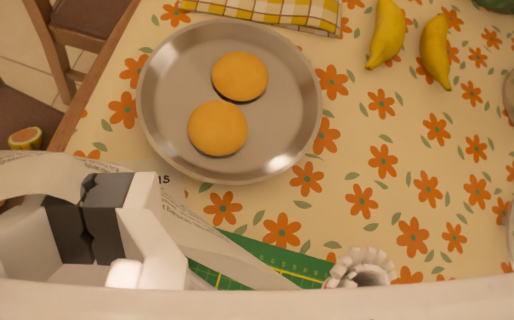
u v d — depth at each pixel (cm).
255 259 14.3
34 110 69.7
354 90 44.6
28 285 5.9
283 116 42.3
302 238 39.0
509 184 44.4
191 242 12.3
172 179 38.8
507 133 46.5
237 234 38.0
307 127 41.2
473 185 43.5
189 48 42.8
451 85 47.1
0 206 63.7
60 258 9.7
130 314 5.5
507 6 49.7
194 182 39.1
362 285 36.7
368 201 41.1
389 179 42.1
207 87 42.0
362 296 6.0
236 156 40.3
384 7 45.8
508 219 41.2
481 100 47.3
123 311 5.5
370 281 34.8
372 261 33.4
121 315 5.5
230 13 44.7
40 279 9.2
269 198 39.7
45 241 9.2
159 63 41.0
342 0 48.3
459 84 47.4
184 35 41.7
